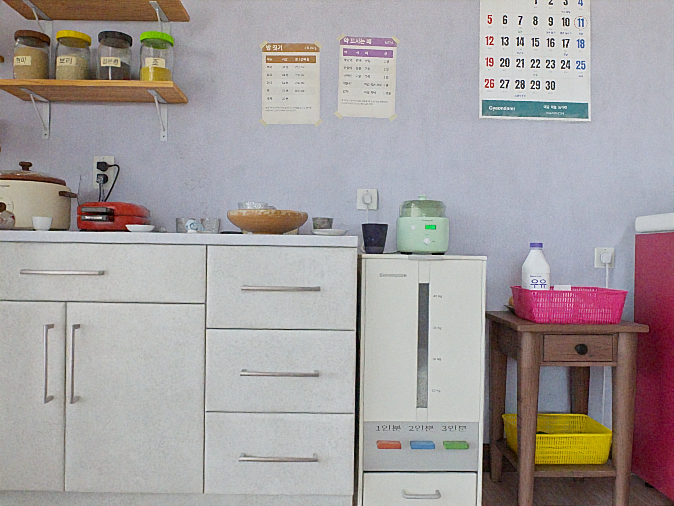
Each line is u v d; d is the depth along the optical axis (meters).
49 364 1.522
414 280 1.591
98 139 2.008
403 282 1.590
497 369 1.936
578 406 1.946
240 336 1.535
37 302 1.525
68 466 1.523
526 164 2.047
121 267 1.528
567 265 2.049
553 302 1.649
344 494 1.543
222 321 1.534
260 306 1.537
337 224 2.029
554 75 2.045
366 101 2.030
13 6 1.887
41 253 1.522
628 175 2.056
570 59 2.046
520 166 2.046
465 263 1.594
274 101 2.022
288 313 1.538
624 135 2.056
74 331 1.490
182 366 1.531
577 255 2.050
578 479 1.951
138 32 2.013
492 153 2.044
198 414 1.532
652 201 2.058
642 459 1.872
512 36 2.042
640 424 1.890
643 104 2.059
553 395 2.046
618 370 1.663
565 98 2.044
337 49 2.031
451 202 2.039
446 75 2.041
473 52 2.043
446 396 1.592
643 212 2.057
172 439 1.529
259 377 1.536
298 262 1.540
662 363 1.774
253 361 1.536
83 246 1.526
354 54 2.031
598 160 2.054
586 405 1.946
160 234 1.519
